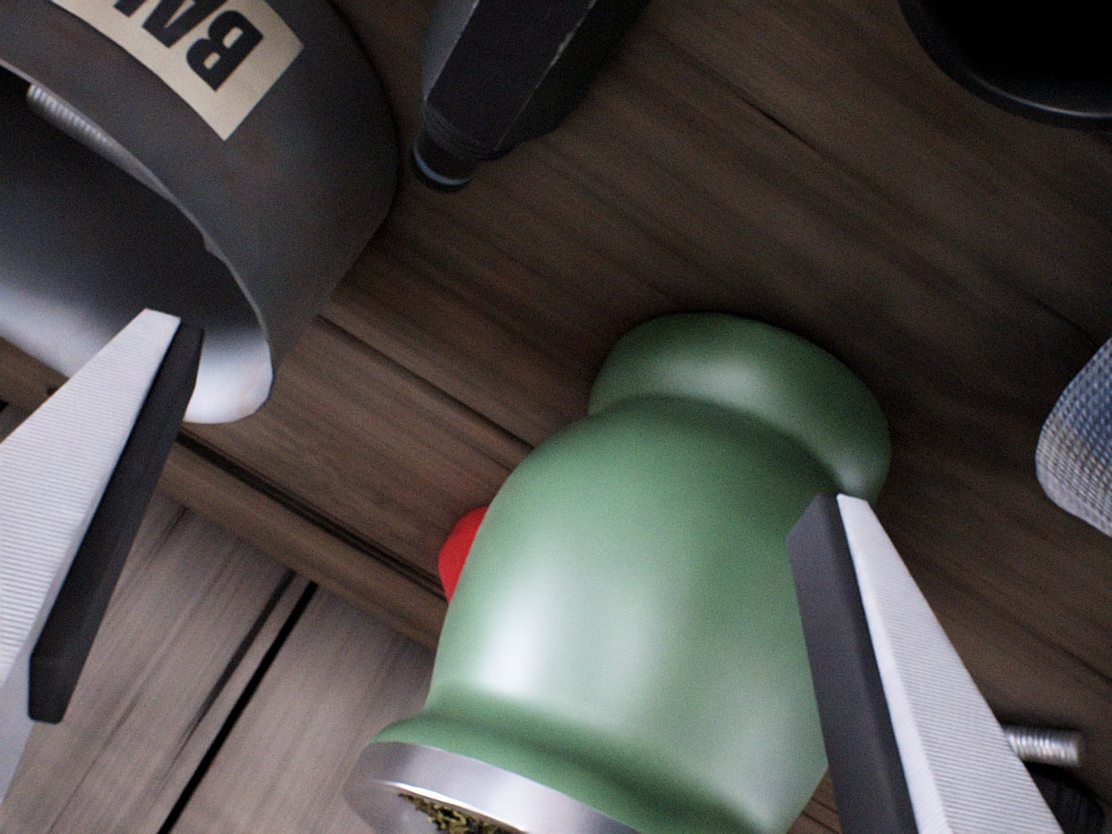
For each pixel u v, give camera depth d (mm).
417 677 490
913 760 76
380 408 326
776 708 181
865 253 198
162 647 457
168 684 452
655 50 183
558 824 160
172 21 180
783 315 220
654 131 197
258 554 485
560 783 163
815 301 214
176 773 441
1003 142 169
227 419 235
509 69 165
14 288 251
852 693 82
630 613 179
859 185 187
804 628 92
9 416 469
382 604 467
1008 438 221
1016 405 213
